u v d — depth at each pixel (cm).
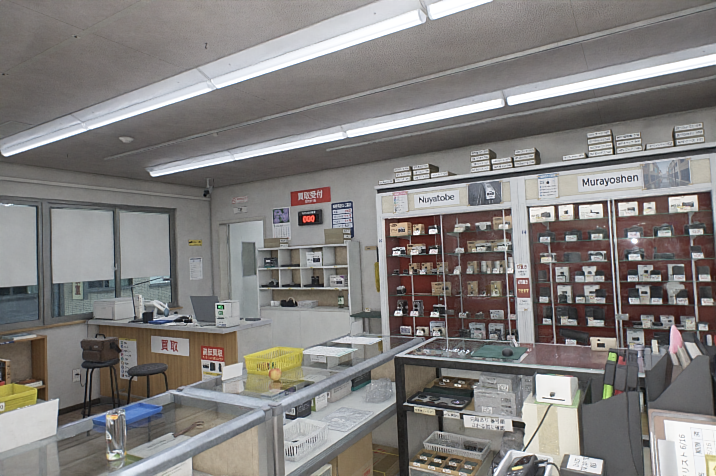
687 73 283.7
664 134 373.3
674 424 102.0
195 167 461.5
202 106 305.3
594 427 112.3
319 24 202.3
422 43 227.1
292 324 539.5
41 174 464.1
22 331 439.3
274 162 493.6
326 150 448.1
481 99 307.5
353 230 525.3
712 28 224.6
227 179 584.7
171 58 231.5
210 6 185.8
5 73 240.5
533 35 223.7
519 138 430.9
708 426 99.1
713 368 124.5
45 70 239.1
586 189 361.6
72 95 275.6
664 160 334.4
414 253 443.5
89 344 419.7
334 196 539.4
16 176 445.1
